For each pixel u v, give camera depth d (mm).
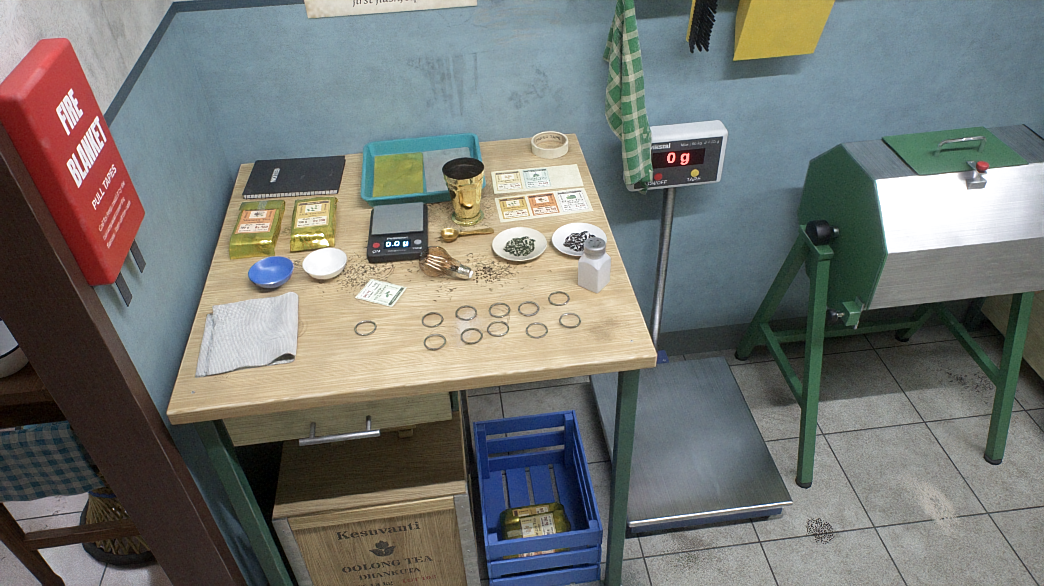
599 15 1706
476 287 1444
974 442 2159
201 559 1479
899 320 2363
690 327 2378
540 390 2357
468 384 1278
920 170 1664
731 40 1785
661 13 1722
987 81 1947
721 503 1917
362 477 1618
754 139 1967
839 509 2008
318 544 1642
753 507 1907
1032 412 2234
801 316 2410
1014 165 1669
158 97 1435
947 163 1682
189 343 1353
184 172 1526
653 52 1779
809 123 1958
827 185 1855
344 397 1260
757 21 1675
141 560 1944
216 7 1593
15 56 975
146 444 1256
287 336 1324
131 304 1222
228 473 1382
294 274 1492
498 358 1299
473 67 1746
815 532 1957
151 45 1431
